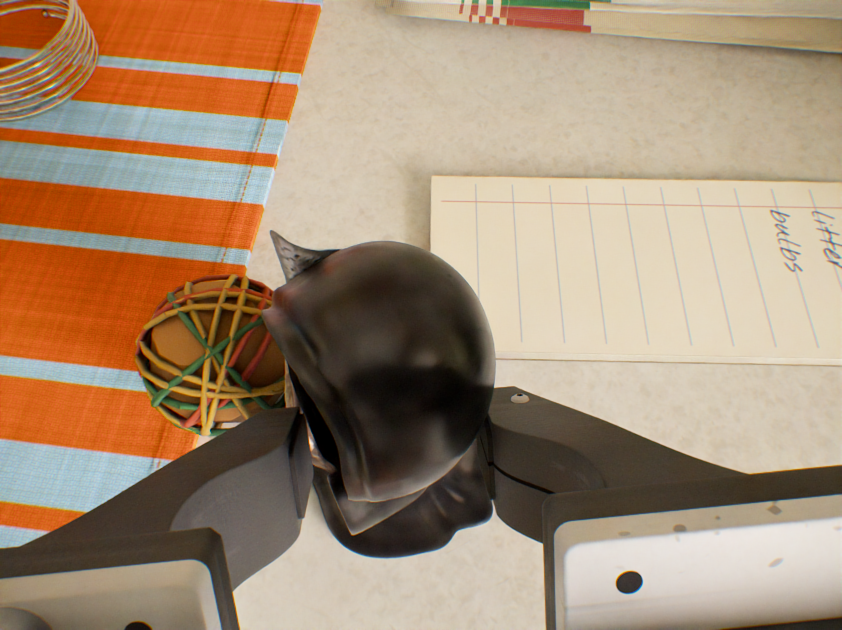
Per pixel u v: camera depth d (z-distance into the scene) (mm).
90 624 67
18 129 261
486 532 192
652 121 268
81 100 269
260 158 255
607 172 255
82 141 259
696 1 266
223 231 238
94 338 218
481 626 180
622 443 109
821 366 217
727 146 262
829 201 241
